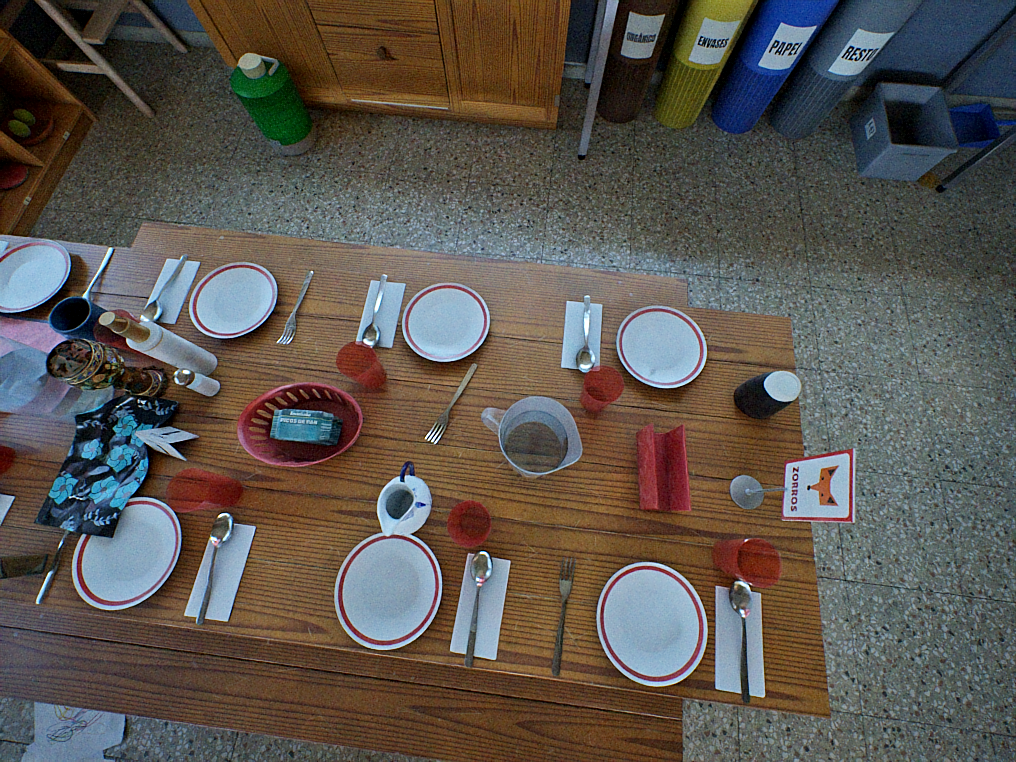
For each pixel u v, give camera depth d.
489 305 0.864
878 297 1.704
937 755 1.228
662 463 0.757
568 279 1.217
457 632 0.675
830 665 1.299
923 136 1.876
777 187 1.881
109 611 0.688
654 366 0.815
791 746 1.235
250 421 0.740
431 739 0.871
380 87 1.829
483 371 0.819
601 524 0.729
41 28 2.024
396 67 1.735
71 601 0.693
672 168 1.916
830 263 1.755
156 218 1.834
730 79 1.825
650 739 0.871
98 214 1.841
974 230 1.806
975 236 1.796
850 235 1.799
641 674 0.645
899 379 1.596
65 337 0.815
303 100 2.001
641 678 0.642
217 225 1.822
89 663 0.916
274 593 0.696
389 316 0.854
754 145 1.958
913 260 1.759
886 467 1.490
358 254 1.245
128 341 0.682
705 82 1.770
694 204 1.852
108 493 0.736
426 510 0.660
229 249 1.251
